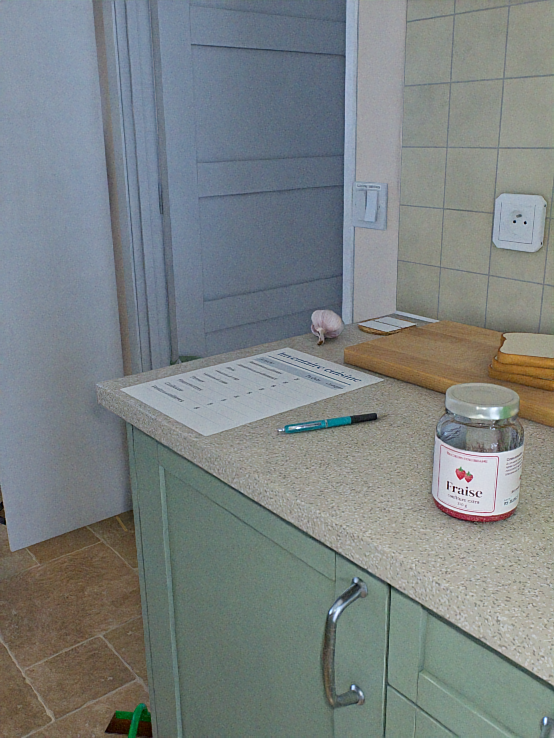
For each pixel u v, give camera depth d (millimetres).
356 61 1331
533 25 1044
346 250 1442
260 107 2310
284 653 855
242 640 930
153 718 1216
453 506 640
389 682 698
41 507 2299
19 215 2044
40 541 2325
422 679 659
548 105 1051
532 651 502
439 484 650
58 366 2223
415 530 630
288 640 842
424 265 1293
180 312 2272
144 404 933
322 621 780
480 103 1137
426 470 740
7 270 2059
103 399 1004
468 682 625
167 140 2107
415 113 1240
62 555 2253
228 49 2186
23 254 2077
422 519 648
